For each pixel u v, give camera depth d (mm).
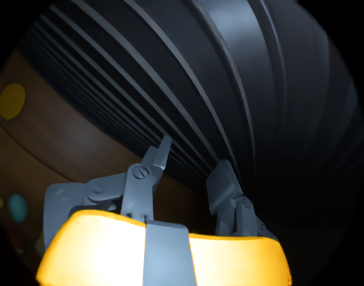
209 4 57
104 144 272
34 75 101
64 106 184
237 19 62
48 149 165
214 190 89
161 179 423
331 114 63
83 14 72
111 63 179
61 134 188
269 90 119
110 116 480
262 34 63
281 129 148
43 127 151
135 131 514
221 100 184
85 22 91
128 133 613
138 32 118
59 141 186
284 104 110
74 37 123
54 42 119
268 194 488
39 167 146
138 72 199
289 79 85
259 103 147
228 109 194
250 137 208
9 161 77
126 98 281
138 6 72
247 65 108
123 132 600
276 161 222
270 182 331
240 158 322
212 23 76
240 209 57
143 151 843
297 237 971
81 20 84
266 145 217
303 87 79
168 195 455
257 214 1369
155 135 438
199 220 677
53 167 175
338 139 65
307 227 660
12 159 85
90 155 247
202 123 270
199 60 135
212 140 314
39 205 134
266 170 304
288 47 55
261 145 226
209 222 810
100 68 211
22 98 88
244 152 287
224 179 82
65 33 105
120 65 190
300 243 845
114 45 146
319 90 59
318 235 552
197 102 218
